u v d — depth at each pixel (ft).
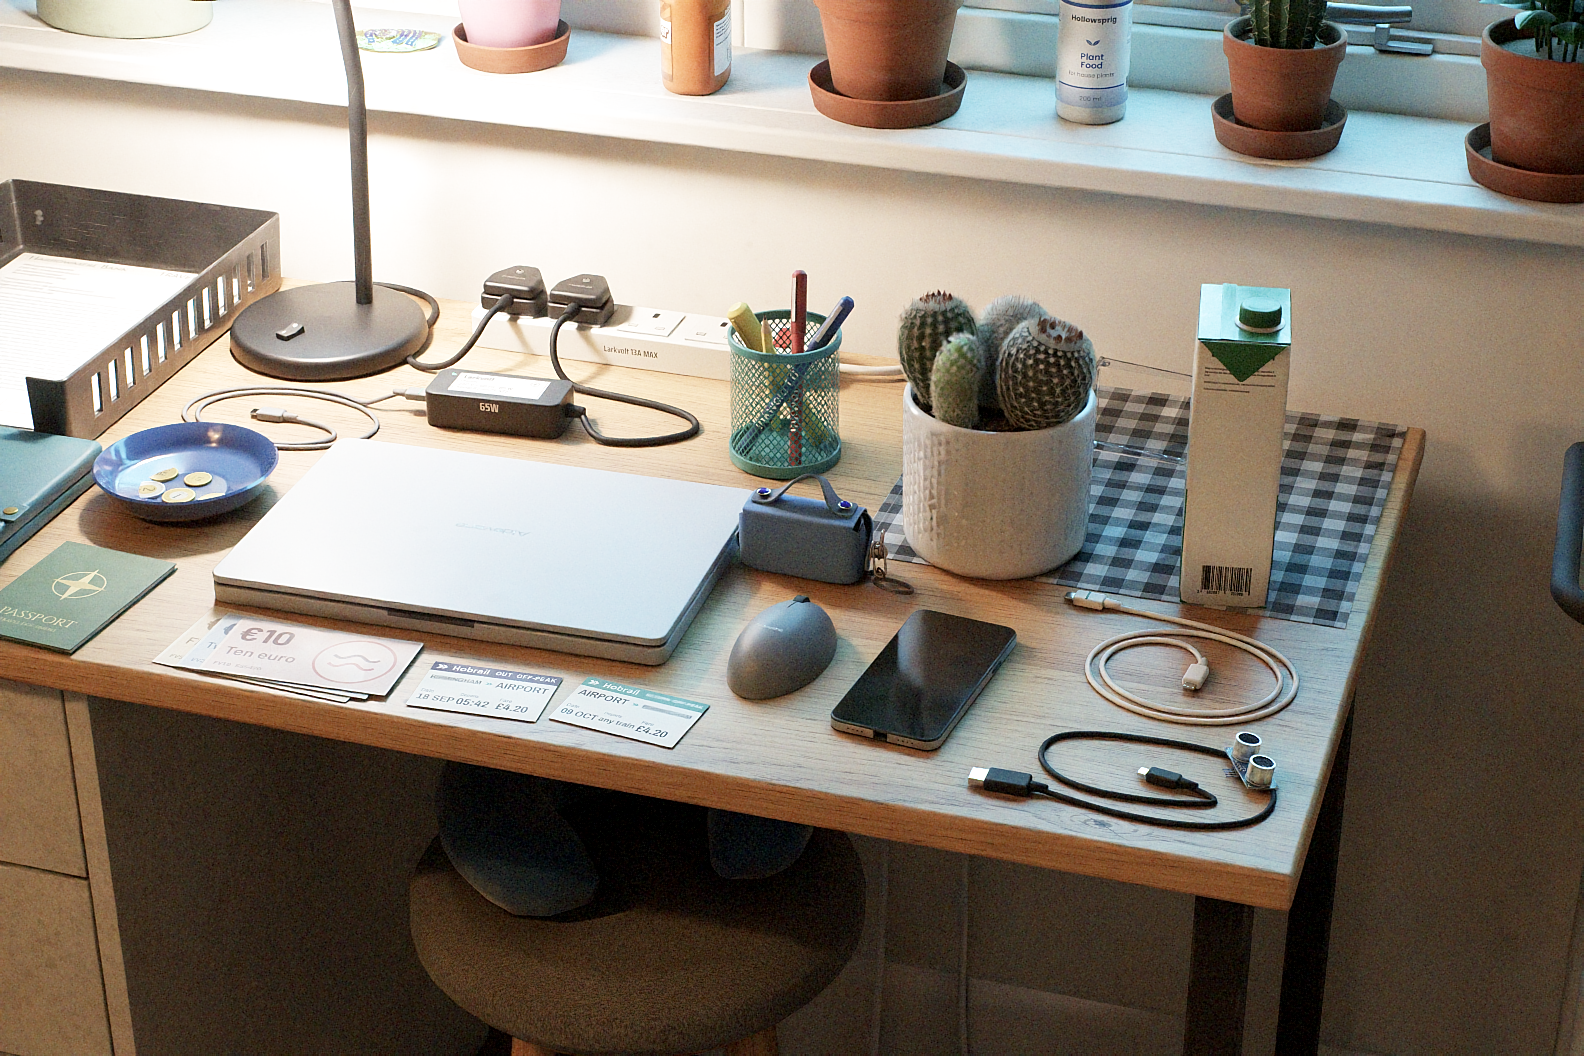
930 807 5.508
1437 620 7.316
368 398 7.131
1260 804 5.516
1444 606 7.292
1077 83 7.078
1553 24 6.824
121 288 7.665
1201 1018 5.650
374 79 7.444
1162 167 6.872
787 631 5.901
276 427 6.986
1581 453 6.422
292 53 7.629
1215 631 6.093
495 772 6.816
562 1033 6.541
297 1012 7.396
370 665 5.964
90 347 7.328
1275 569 6.338
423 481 6.576
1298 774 5.609
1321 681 5.920
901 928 8.302
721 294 7.537
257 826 7.012
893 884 8.239
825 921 6.785
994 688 5.897
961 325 6.173
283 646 6.033
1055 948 8.162
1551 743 7.373
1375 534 6.489
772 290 7.484
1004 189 7.150
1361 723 7.521
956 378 6.101
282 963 7.265
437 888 6.889
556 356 7.166
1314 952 7.513
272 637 6.067
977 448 6.128
